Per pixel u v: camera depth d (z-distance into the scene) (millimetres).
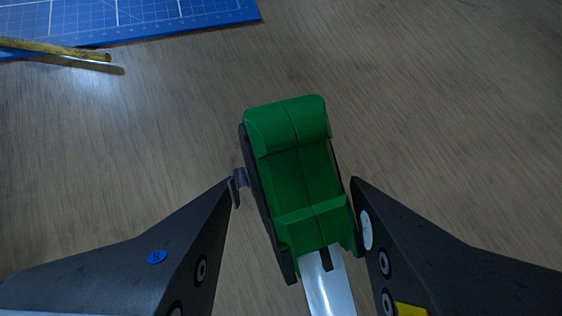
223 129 151
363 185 84
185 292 52
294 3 199
